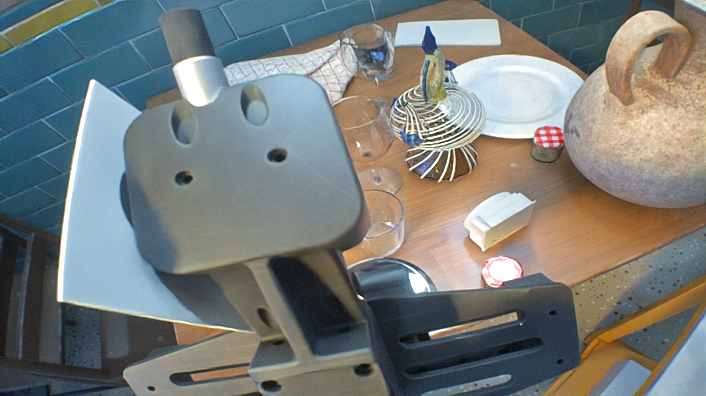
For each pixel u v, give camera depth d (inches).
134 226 3.27
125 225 3.35
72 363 52.34
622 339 41.15
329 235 3.09
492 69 28.48
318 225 3.12
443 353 5.06
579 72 27.48
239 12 31.95
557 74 26.81
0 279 30.88
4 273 31.61
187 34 3.39
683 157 13.97
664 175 14.87
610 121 15.52
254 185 3.26
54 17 26.73
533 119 25.15
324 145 3.29
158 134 3.48
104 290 2.79
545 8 40.69
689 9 11.02
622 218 20.44
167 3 29.19
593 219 20.79
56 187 41.93
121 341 33.99
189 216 3.24
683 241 45.95
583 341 42.09
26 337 26.90
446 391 42.11
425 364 5.75
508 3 38.89
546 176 22.96
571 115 18.09
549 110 25.35
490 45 31.06
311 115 3.38
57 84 31.76
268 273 3.21
